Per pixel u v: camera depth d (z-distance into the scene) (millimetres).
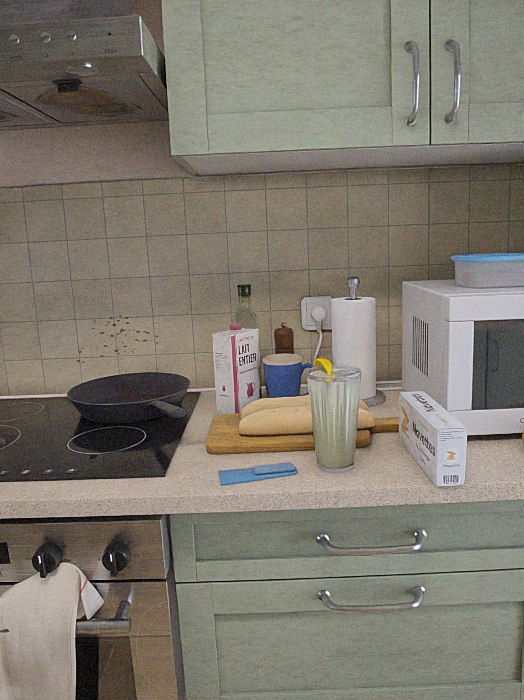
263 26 990
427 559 908
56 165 1349
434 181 1342
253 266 1383
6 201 1356
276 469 901
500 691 958
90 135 1335
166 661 900
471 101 1012
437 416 878
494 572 913
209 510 850
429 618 938
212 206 1356
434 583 917
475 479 855
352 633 945
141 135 1334
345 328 1234
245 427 1033
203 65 996
